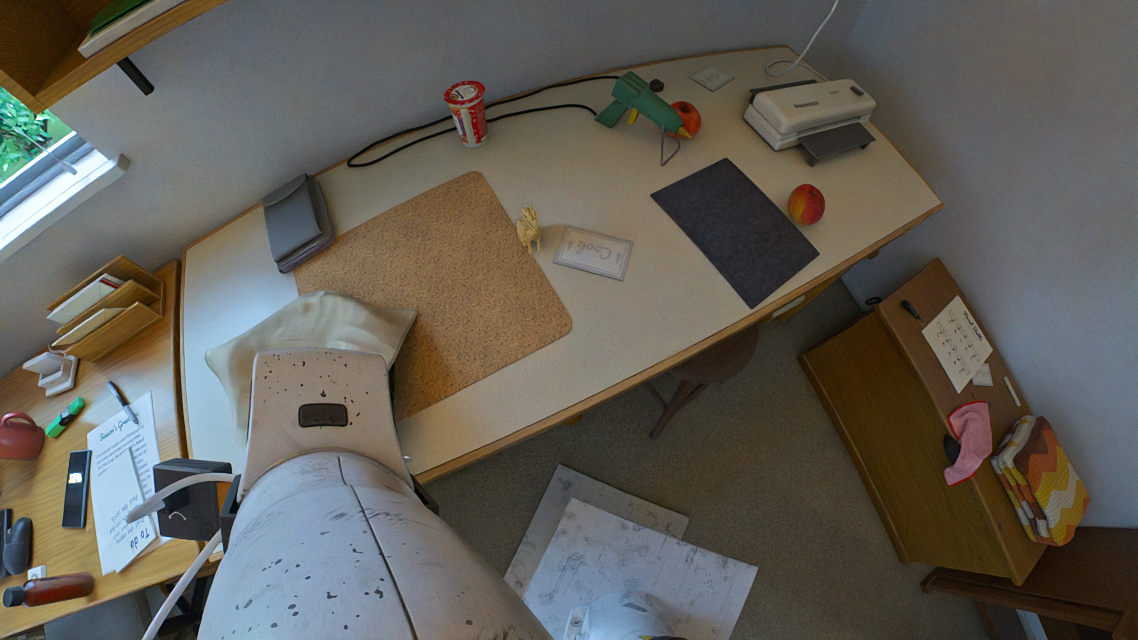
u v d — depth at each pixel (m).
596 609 0.494
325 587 0.054
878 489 1.089
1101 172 0.473
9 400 0.466
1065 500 0.565
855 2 0.800
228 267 0.582
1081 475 0.656
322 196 0.619
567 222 0.612
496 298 0.560
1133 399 0.509
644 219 0.617
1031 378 0.776
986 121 0.680
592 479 1.167
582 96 0.733
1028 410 0.764
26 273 0.407
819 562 1.057
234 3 0.347
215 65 0.399
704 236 0.603
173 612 0.901
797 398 1.274
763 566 1.064
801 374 1.307
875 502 1.107
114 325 0.486
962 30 0.623
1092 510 0.628
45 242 0.400
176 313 0.567
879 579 1.017
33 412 0.462
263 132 0.537
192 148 0.476
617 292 0.568
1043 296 0.691
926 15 0.684
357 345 0.454
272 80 0.473
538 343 0.536
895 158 0.719
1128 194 0.435
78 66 0.197
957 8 0.605
